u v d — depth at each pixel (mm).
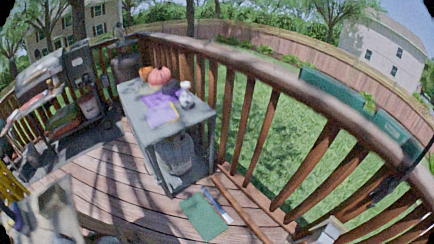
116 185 1145
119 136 1602
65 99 1481
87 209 893
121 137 1599
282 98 3677
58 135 1196
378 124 334
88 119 1515
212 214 1042
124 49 1487
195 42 941
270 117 713
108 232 567
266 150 2364
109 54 1684
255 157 913
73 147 1369
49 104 998
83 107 1387
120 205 1012
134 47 5990
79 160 1258
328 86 454
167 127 781
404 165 228
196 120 838
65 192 328
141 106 916
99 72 4947
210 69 907
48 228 199
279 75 548
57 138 1189
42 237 157
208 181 1292
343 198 1651
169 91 981
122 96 1008
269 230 966
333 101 435
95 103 1519
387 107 3910
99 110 1642
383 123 316
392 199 1406
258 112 3191
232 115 3039
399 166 246
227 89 869
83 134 1557
